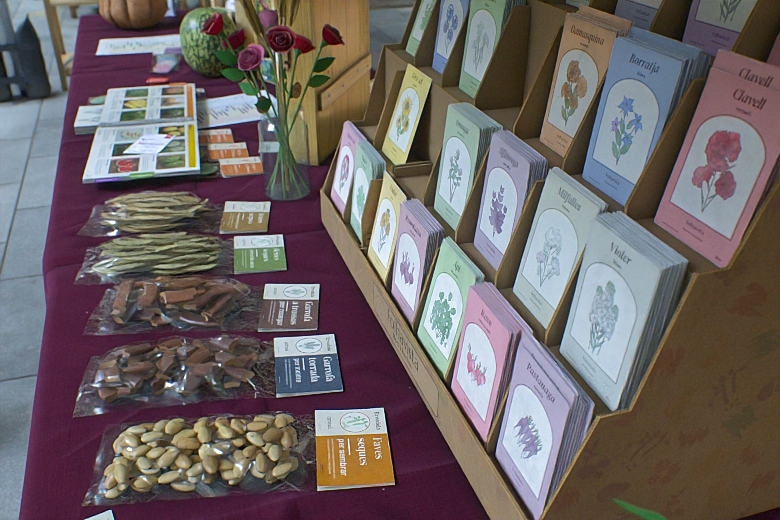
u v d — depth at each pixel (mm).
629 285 587
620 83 677
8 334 2301
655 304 572
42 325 2344
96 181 1386
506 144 782
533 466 661
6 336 2292
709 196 595
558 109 791
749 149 561
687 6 697
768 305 595
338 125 1602
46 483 769
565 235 694
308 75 1430
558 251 704
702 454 661
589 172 728
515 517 665
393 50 1192
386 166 1068
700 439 650
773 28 607
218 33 1232
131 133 1609
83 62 2228
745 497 714
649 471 648
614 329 608
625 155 674
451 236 892
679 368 598
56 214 1323
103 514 731
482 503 741
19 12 6606
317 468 778
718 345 599
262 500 748
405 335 910
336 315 1040
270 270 1147
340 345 978
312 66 1419
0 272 2635
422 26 1141
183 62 2230
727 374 620
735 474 691
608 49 708
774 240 563
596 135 713
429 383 847
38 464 792
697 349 594
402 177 1048
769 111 546
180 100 1819
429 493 756
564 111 780
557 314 680
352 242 1102
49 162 3531
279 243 1220
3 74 4265
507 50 897
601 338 625
